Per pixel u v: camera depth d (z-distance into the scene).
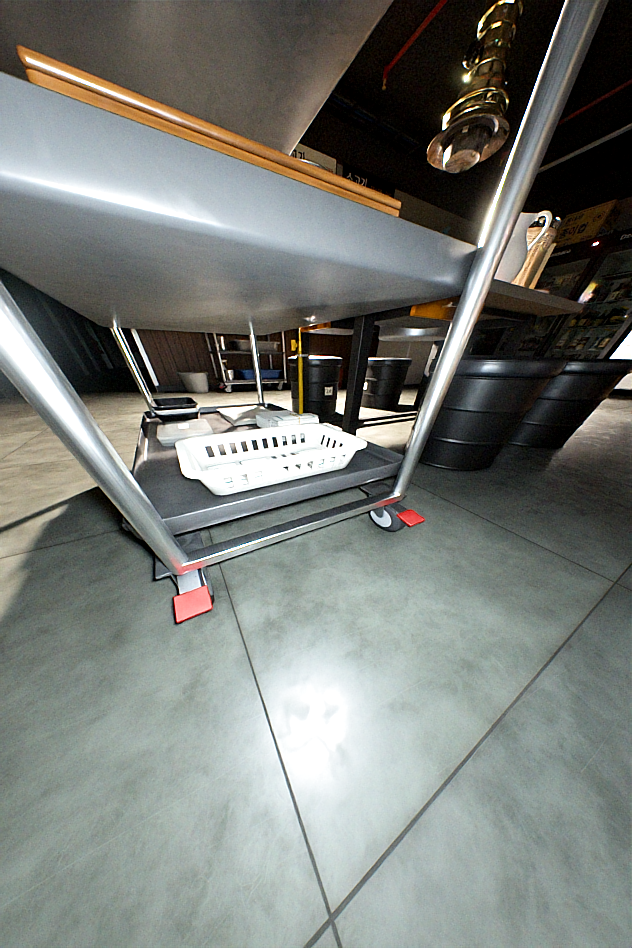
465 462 0.794
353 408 0.967
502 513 0.592
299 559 0.449
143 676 0.282
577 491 0.697
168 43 0.278
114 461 0.182
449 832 0.191
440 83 1.785
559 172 2.610
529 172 0.188
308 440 0.531
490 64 0.667
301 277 0.224
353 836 0.189
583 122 2.063
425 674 0.287
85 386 2.973
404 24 1.474
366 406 1.854
